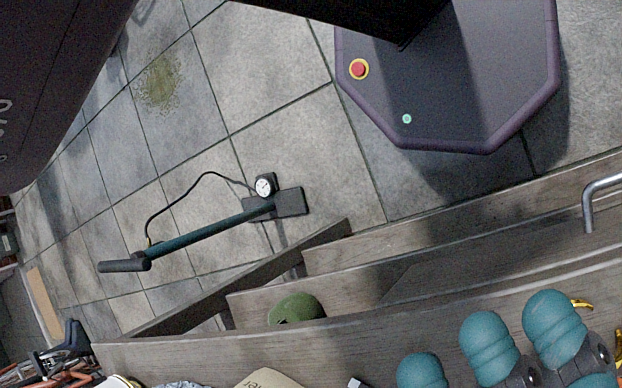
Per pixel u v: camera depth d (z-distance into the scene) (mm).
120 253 2047
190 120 1574
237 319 843
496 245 375
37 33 81
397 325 319
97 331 2460
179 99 1583
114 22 100
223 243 1619
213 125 1518
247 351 416
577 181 703
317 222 1375
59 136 129
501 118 782
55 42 88
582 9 815
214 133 1523
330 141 1287
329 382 369
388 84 893
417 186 1174
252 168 1465
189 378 489
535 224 509
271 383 382
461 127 831
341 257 1025
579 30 836
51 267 2658
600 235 270
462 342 101
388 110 907
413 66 854
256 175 1463
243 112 1432
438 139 864
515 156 1009
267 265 972
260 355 408
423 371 101
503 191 791
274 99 1356
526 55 723
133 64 1694
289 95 1324
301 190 1365
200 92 1518
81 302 2488
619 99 821
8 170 123
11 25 73
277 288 766
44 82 97
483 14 747
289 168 1386
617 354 216
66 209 2304
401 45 849
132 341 555
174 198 1715
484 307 279
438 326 301
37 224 2641
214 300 820
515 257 320
